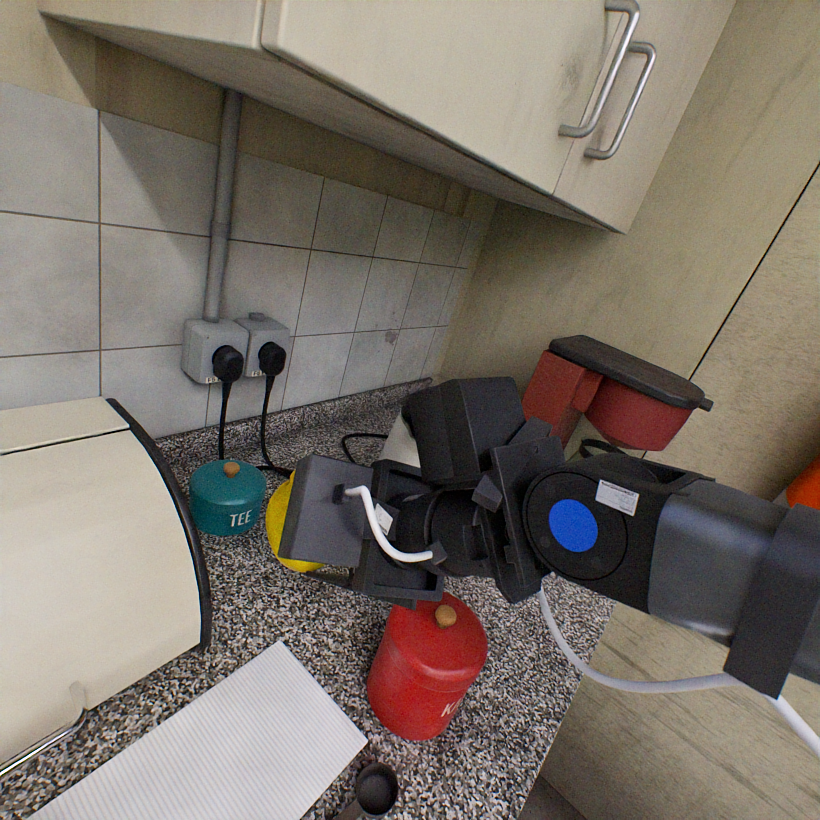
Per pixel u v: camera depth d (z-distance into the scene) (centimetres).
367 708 47.2
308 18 23.9
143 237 53.2
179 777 37.5
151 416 65.1
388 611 58.6
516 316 112.1
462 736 47.5
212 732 40.9
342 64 26.5
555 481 23.1
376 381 105.2
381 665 45.6
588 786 124.3
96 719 39.7
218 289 62.0
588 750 122.3
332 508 28.9
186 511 44.9
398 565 34.4
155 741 39.2
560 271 103.9
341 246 77.3
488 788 43.9
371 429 99.8
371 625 56.1
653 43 56.6
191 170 53.7
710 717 102.0
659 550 18.7
